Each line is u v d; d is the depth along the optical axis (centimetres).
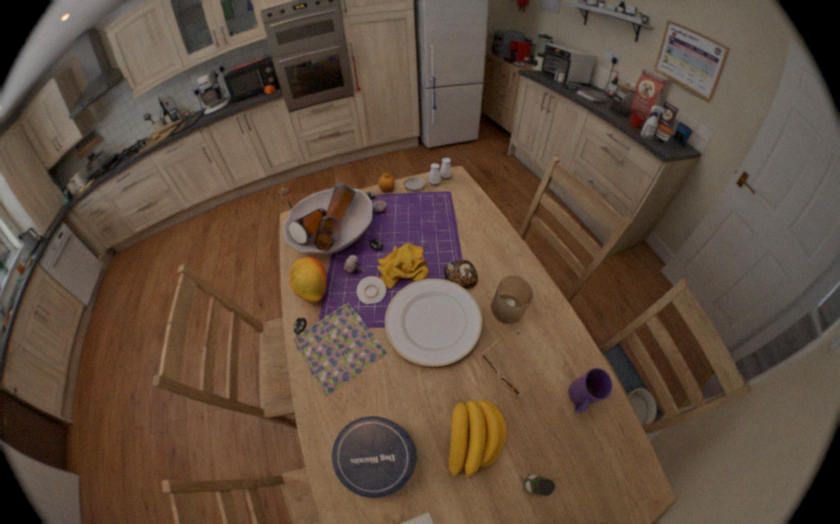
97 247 188.3
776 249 72.2
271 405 89.6
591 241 91.4
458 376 66.8
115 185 165.1
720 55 69.2
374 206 102.3
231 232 216.1
